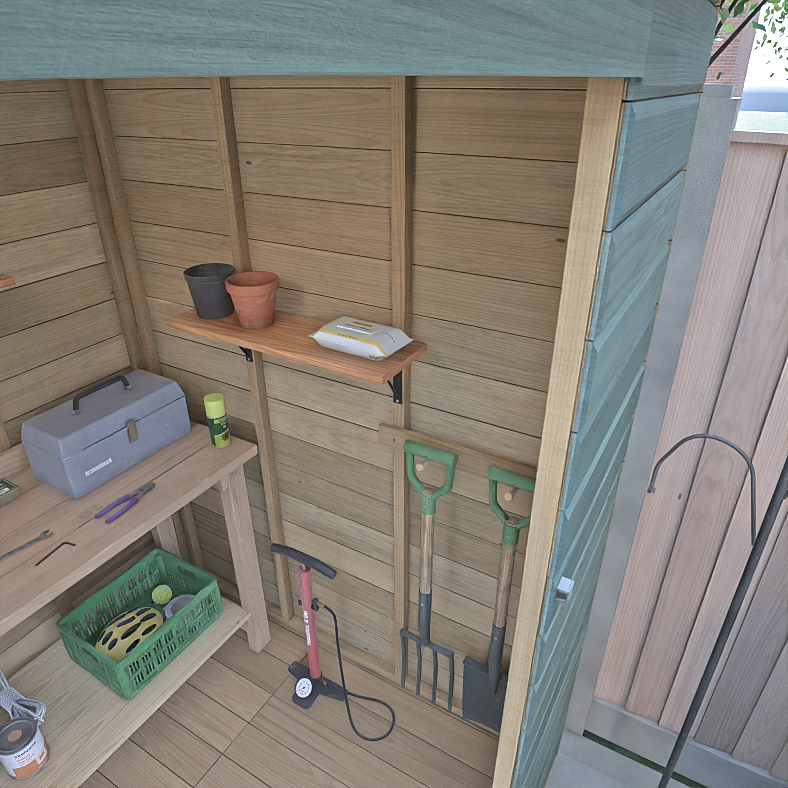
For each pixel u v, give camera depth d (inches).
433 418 59.36
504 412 54.73
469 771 69.99
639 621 64.13
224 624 78.75
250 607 80.28
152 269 72.20
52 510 60.38
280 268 61.44
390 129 48.80
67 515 59.69
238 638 87.02
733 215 43.86
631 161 22.54
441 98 45.58
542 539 31.77
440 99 45.65
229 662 83.40
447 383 56.67
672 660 64.08
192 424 75.38
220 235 63.89
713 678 62.33
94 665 70.18
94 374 74.32
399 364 50.43
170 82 58.59
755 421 49.35
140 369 73.19
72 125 64.34
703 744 66.49
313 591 83.73
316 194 55.27
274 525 79.35
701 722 65.20
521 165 44.64
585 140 22.54
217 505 87.29
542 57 11.97
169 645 72.42
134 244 71.77
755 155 41.64
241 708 77.24
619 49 17.05
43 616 76.10
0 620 47.95
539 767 53.58
